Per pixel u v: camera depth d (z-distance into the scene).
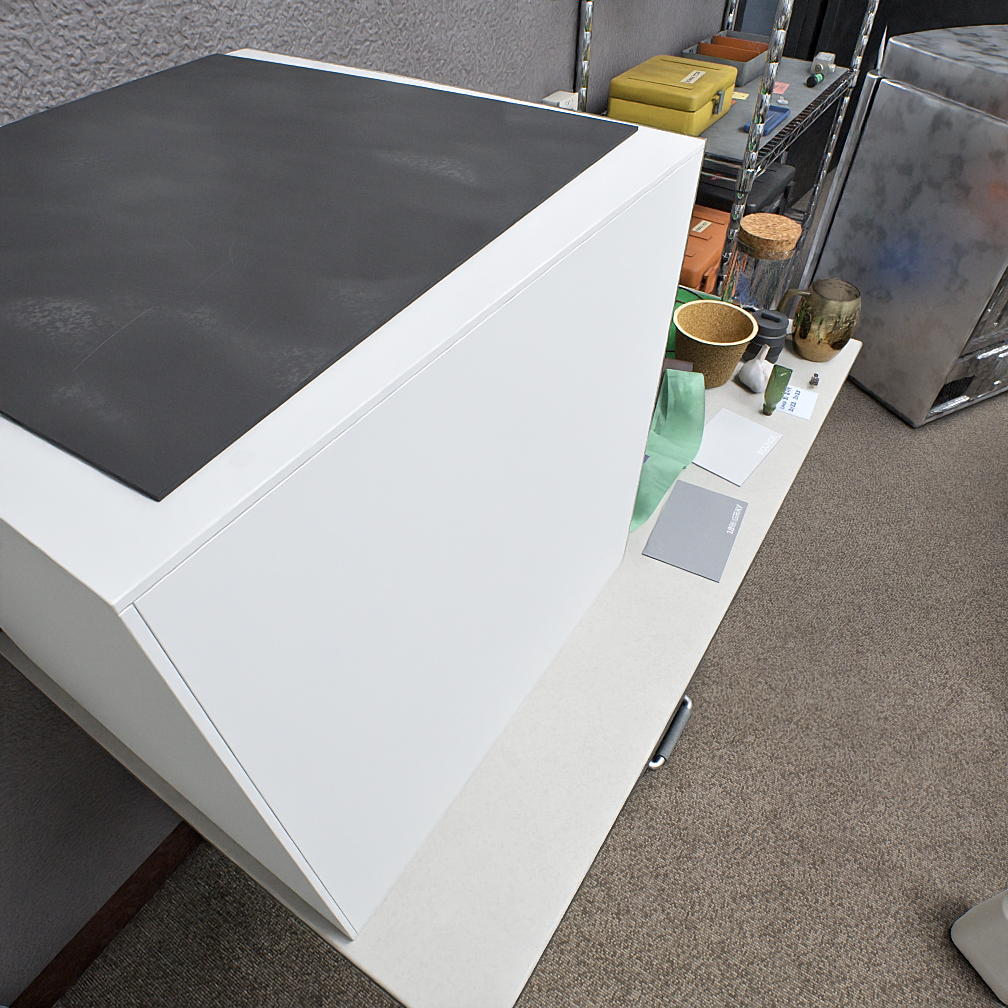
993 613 1.697
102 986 1.162
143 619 0.235
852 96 3.326
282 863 0.479
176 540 0.238
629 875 1.294
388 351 0.316
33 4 0.575
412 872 0.623
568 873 0.622
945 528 1.893
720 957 1.198
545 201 0.427
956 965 1.179
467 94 0.567
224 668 0.283
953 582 1.764
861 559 1.818
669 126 1.360
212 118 0.532
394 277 0.355
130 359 0.307
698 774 1.428
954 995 1.148
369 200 0.421
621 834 1.346
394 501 0.343
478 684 0.578
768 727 1.498
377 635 0.387
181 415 0.280
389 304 0.337
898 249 2.000
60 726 0.932
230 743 0.308
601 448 0.597
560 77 1.325
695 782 1.416
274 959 1.197
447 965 0.572
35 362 0.306
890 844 1.325
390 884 0.603
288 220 0.403
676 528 0.905
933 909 1.243
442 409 0.346
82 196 0.432
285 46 0.803
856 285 2.175
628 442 0.662
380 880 0.574
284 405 0.289
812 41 2.751
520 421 0.431
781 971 1.181
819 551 1.838
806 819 1.362
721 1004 1.149
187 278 0.357
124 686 0.349
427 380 0.323
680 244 0.552
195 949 1.205
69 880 1.066
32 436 0.276
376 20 0.899
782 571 1.792
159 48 0.683
